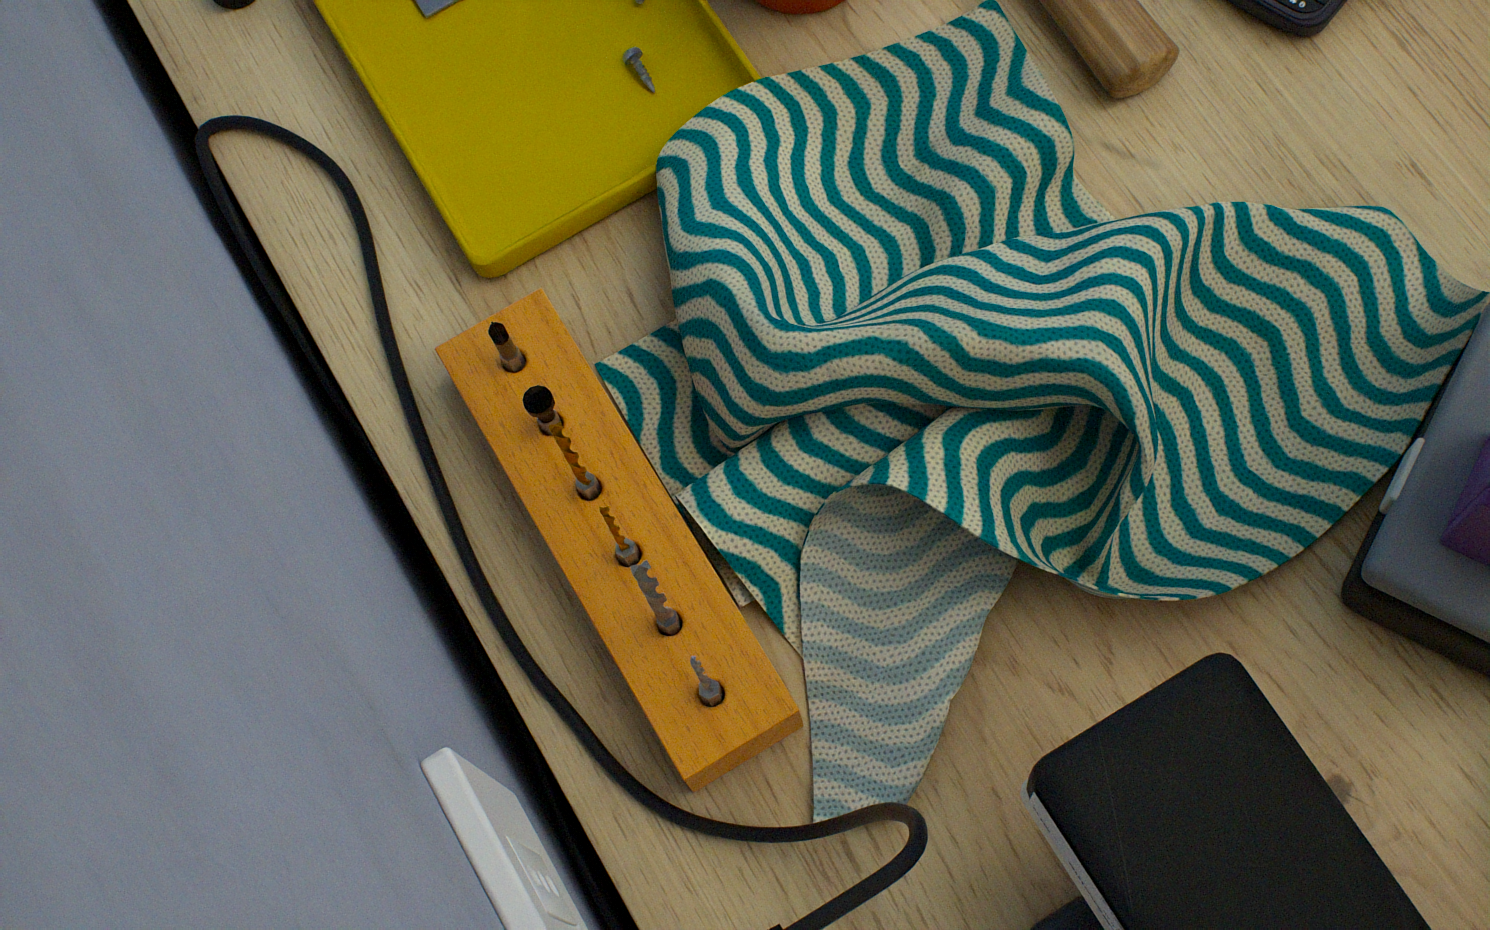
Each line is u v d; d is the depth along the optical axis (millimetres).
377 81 680
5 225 331
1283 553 586
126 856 204
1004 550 554
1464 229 627
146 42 866
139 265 456
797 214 629
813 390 563
